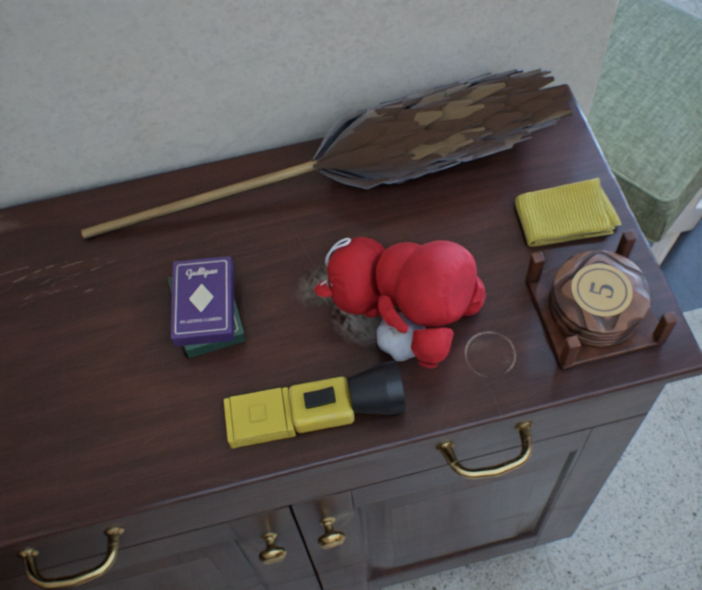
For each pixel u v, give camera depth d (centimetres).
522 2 96.5
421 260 82.4
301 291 93.7
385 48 97.2
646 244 94.9
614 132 146.0
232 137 103.3
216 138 102.7
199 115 98.9
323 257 95.8
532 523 136.8
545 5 97.7
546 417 94.2
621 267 88.5
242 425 84.0
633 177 143.2
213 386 88.5
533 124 95.8
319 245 96.6
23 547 82.7
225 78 95.2
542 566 155.7
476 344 89.6
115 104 94.4
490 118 93.8
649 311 89.8
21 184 101.2
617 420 101.6
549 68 106.8
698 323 178.9
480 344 89.6
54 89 90.6
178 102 96.4
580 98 113.1
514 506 122.9
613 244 95.0
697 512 159.4
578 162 100.9
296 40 93.1
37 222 99.9
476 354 89.0
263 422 84.0
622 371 87.4
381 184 100.5
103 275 95.9
